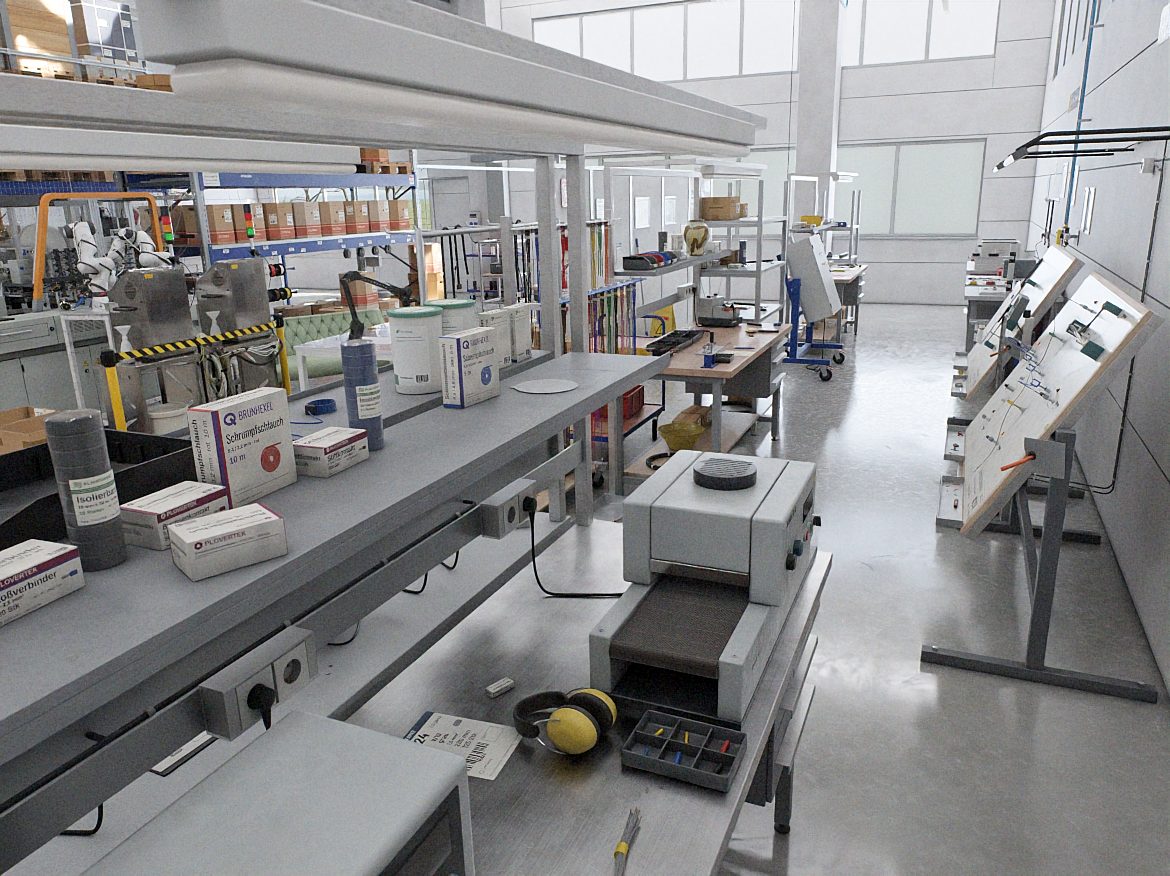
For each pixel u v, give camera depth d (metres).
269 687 1.273
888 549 4.432
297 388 8.623
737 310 6.177
